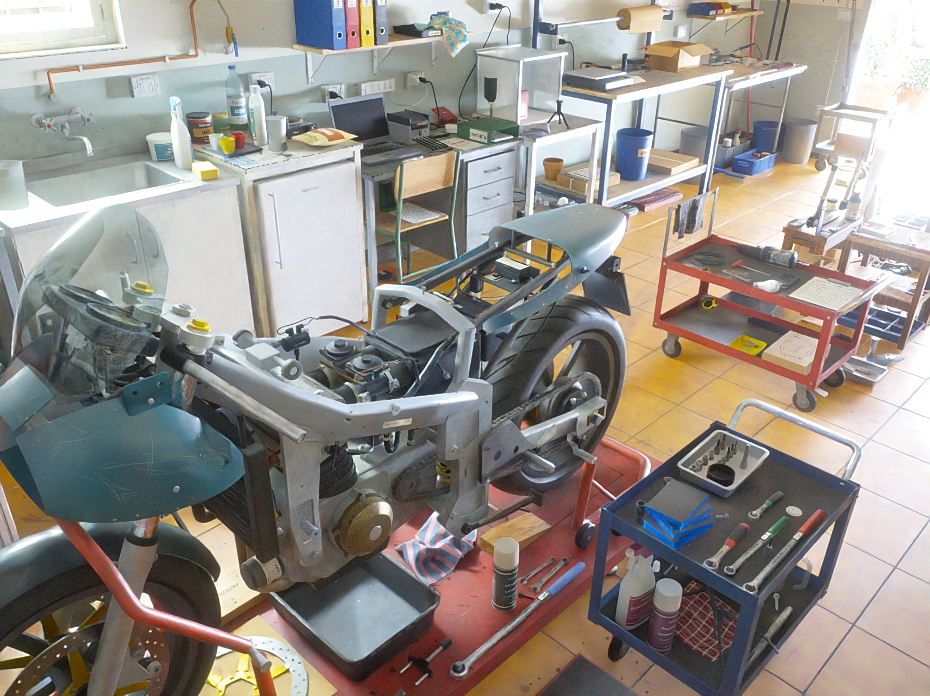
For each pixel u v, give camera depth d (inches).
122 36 127.27
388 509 68.97
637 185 207.16
